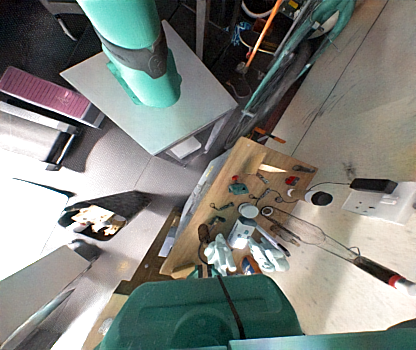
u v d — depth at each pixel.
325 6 0.288
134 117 0.304
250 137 1.177
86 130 1.033
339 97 0.573
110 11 0.130
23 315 0.669
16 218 1.033
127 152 1.097
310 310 0.290
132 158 1.109
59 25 0.928
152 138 0.315
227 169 0.372
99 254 1.169
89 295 1.201
